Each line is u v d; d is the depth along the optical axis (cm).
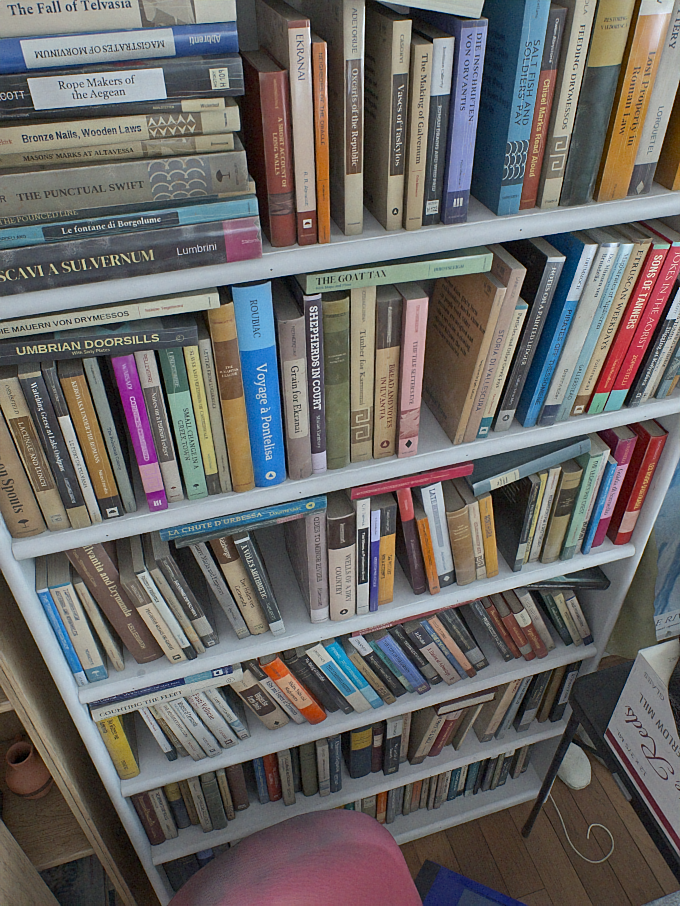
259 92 60.9
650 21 66.2
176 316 72.1
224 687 120.6
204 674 107.5
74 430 75.6
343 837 99.1
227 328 72.6
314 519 94.6
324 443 86.6
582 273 82.2
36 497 80.7
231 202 63.8
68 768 113.5
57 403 72.2
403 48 61.7
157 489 82.8
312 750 135.3
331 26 62.4
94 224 61.6
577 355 89.4
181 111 57.9
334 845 98.5
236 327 73.4
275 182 65.5
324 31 64.4
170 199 61.4
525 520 108.3
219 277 67.8
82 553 87.4
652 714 108.4
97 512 82.4
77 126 56.8
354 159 66.7
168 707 110.6
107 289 65.4
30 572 87.6
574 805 180.2
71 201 59.1
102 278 64.3
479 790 175.7
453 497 104.1
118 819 147.7
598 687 131.2
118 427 82.6
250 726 127.4
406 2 59.1
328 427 85.5
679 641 108.0
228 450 82.8
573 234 81.9
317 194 66.9
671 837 110.3
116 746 113.6
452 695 132.3
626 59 68.3
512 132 69.1
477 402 89.4
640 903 163.8
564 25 65.1
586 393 94.9
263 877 95.6
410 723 149.9
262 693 118.4
